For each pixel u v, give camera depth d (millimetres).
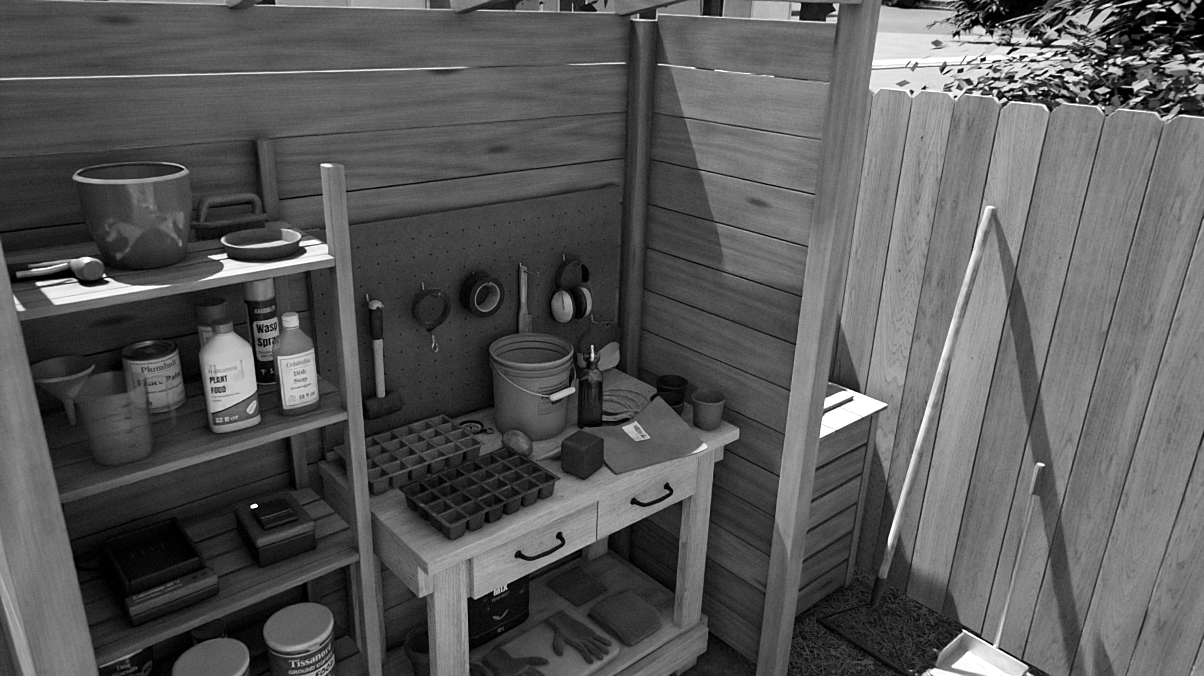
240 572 1895
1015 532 2795
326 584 2406
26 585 1143
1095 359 2494
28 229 1697
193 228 1791
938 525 3003
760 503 2630
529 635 2642
